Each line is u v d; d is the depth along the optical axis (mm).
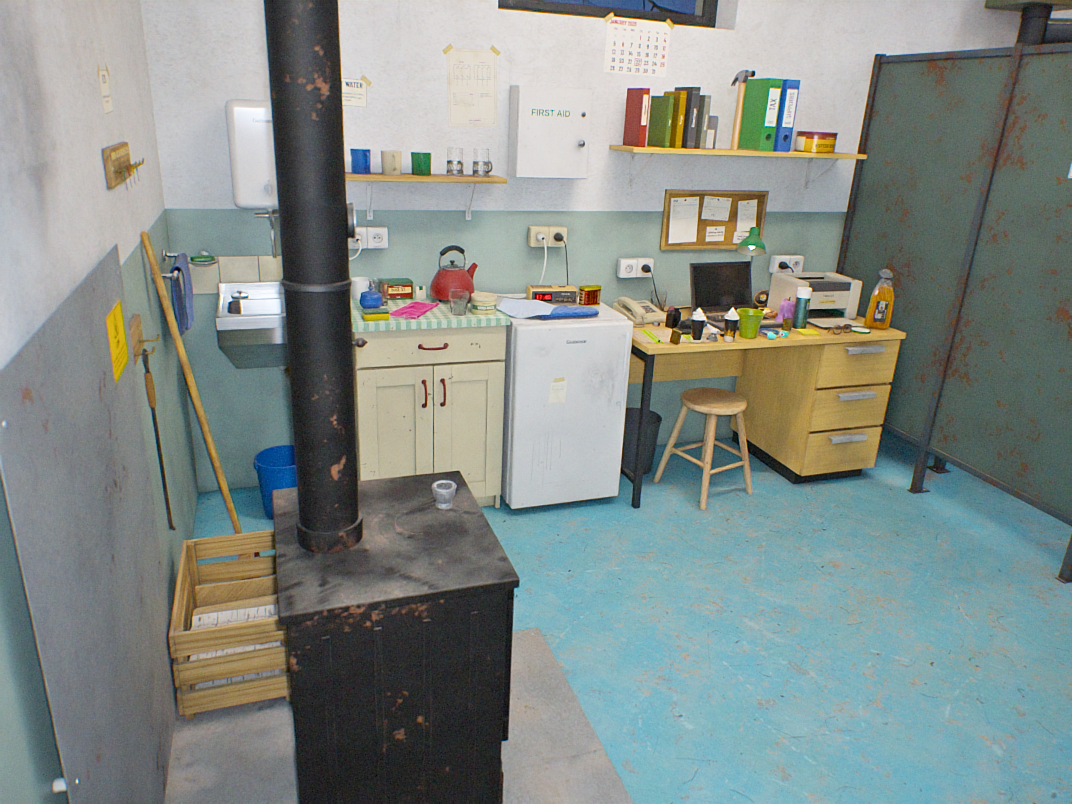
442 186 3299
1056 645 2659
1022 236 3113
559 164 3297
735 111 3440
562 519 3318
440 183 3292
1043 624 2768
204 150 2965
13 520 952
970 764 2143
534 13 3185
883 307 3560
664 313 3708
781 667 2483
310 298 1409
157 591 1955
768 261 3957
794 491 3671
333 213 1379
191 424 3295
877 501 3613
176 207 2999
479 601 1540
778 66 3614
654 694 2340
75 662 1176
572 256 3599
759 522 3372
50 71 1427
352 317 2958
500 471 3307
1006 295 3198
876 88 3778
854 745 2187
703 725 2231
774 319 3591
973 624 2748
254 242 3132
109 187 1868
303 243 1375
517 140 3209
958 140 3362
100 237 1748
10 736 978
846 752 2161
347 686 1506
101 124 1865
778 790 2027
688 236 3746
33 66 1317
